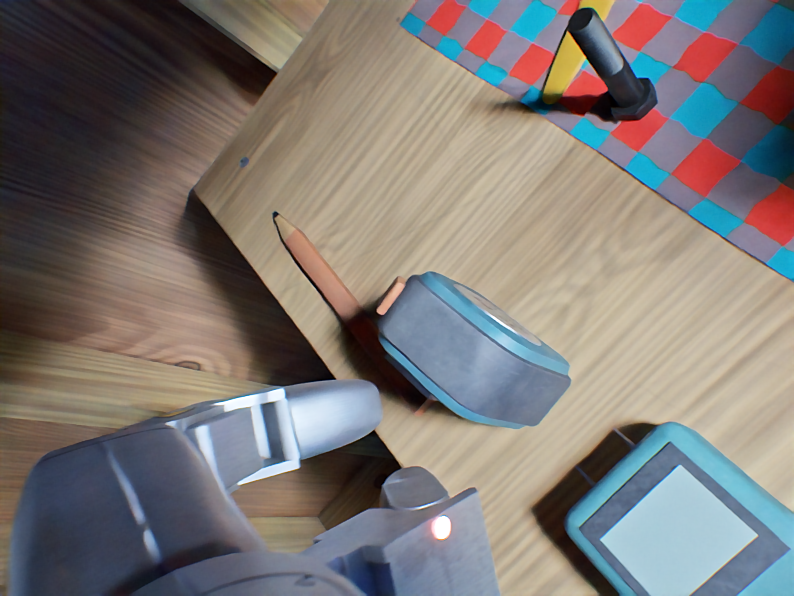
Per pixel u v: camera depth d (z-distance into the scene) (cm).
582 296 31.4
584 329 31.0
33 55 55.8
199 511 12.7
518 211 34.5
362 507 124.5
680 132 30.8
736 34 30.5
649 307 29.6
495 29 38.4
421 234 37.6
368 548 14.4
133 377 76.7
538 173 34.5
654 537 24.7
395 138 40.6
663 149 31.0
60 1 54.5
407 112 40.6
